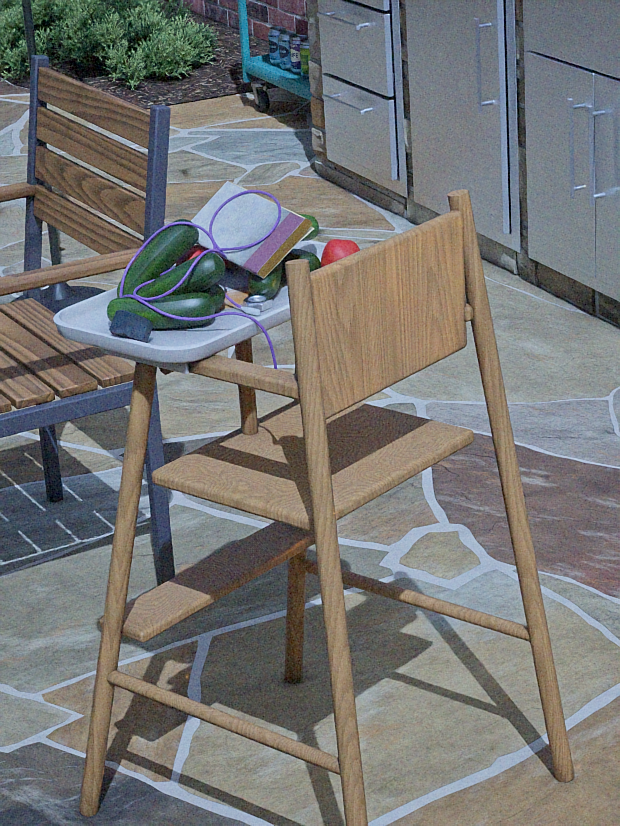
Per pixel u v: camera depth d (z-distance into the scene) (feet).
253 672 11.423
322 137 20.475
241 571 10.242
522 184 17.022
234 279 9.818
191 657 11.629
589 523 12.925
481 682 11.166
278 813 10.103
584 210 16.059
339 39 19.445
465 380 15.320
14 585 12.613
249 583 12.441
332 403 8.687
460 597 12.102
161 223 11.502
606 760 10.363
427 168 18.355
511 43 16.678
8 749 10.839
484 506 13.256
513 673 11.235
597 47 15.413
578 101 15.796
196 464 9.411
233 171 21.155
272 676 11.369
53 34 25.383
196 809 10.182
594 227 15.983
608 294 16.140
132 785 10.423
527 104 16.509
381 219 19.265
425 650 11.535
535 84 16.328
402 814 10.044
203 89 24.640
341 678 8.788
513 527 9.709
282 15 26.284
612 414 14.562
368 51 18.935
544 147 16.410
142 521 13.361
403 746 10.607
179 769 10.552
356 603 12.113
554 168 16.338
